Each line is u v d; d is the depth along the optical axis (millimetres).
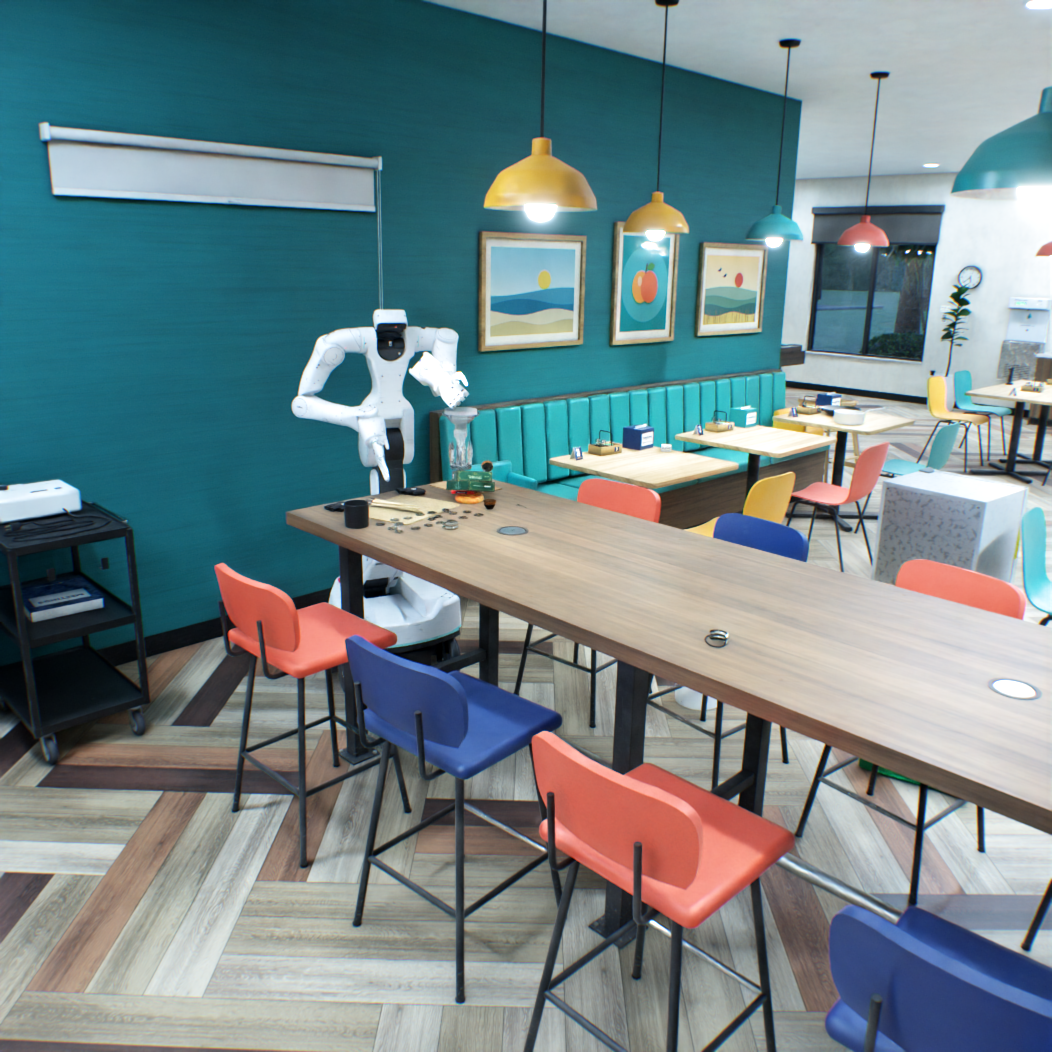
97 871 2727
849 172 12204
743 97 6497
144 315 3875
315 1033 2172
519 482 5099
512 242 5233
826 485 5721
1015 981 1508
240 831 2940
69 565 3868
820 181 13064
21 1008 2214
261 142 4079
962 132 8362
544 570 2685
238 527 4395
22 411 3614
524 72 5052
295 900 2628
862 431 6082
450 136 4793
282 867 2770
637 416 6152
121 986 2295
